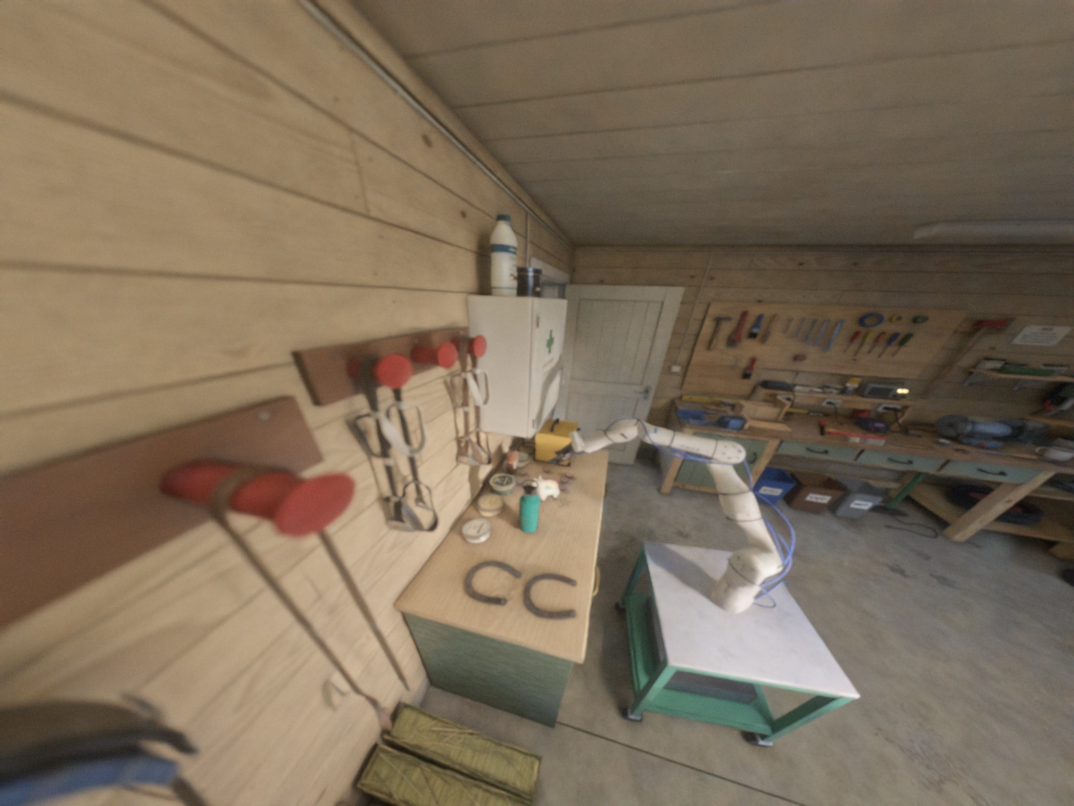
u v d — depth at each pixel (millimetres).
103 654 308
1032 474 1683
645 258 2076
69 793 194
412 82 523
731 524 2099
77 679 295
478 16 419
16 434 239
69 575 265
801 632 887
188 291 317
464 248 811
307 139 397
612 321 2169
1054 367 1777
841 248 1797
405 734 851
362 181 485
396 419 675
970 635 1430
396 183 550
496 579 884
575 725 1078
